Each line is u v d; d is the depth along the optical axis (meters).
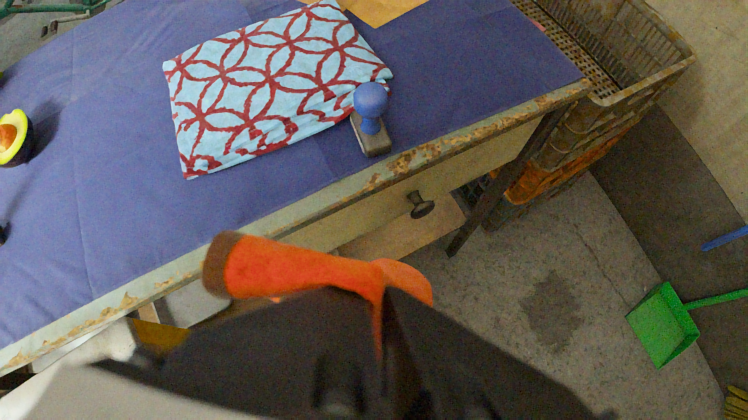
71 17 1.149
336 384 0.054
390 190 0.370
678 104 0.779
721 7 0.556
